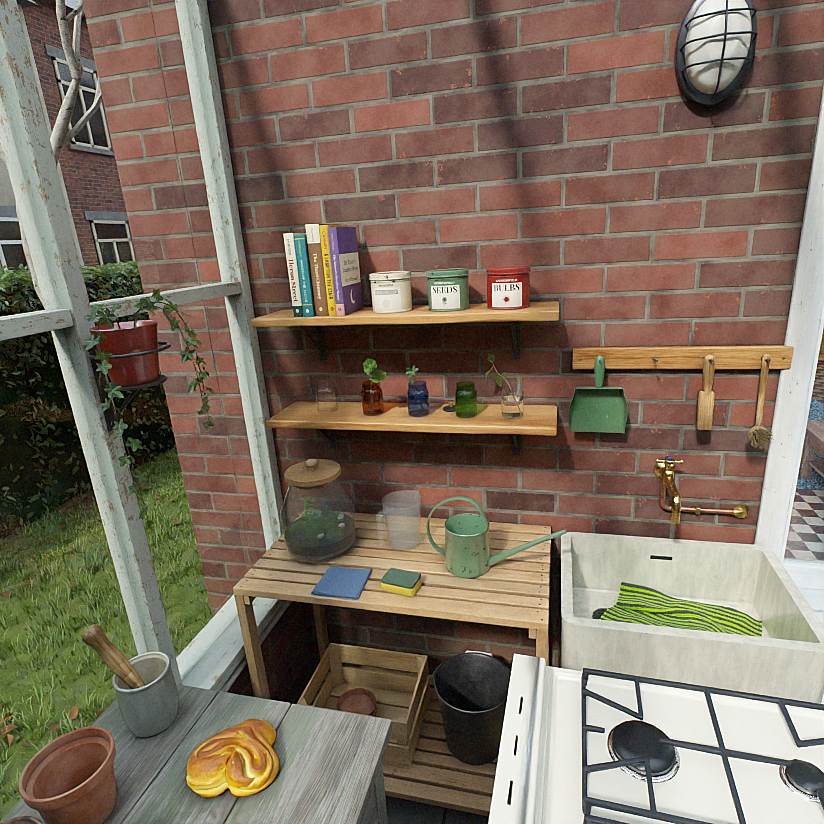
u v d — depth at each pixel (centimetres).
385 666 191.5
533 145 138.9
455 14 134.0
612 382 152.8
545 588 141.2
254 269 168.1
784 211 130.4
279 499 190.5
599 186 138.2
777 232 132.1
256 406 177.9
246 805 88.8
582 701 100.9
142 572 127.6
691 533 161.0
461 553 145.5
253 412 178.9
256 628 156.9
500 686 174.7
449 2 133.5
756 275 136.0
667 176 133.9
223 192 157.6
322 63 144.8
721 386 146.2
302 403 175.9
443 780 162.1
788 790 84.4
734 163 129.8
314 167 153.9
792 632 130.4
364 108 145.8
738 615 150.1
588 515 167.1
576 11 127.9
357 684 197.4
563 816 82.7
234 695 110.9
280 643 189.2
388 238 155.2
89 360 111.9
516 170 141.7
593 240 142.5
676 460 149.2
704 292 140.0
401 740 164.4
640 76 128.9
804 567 173.9
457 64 137.3
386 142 147.2
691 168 132.2
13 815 89.5
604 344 150.0
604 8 126.4
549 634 184.1
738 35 115.3
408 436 173.4
